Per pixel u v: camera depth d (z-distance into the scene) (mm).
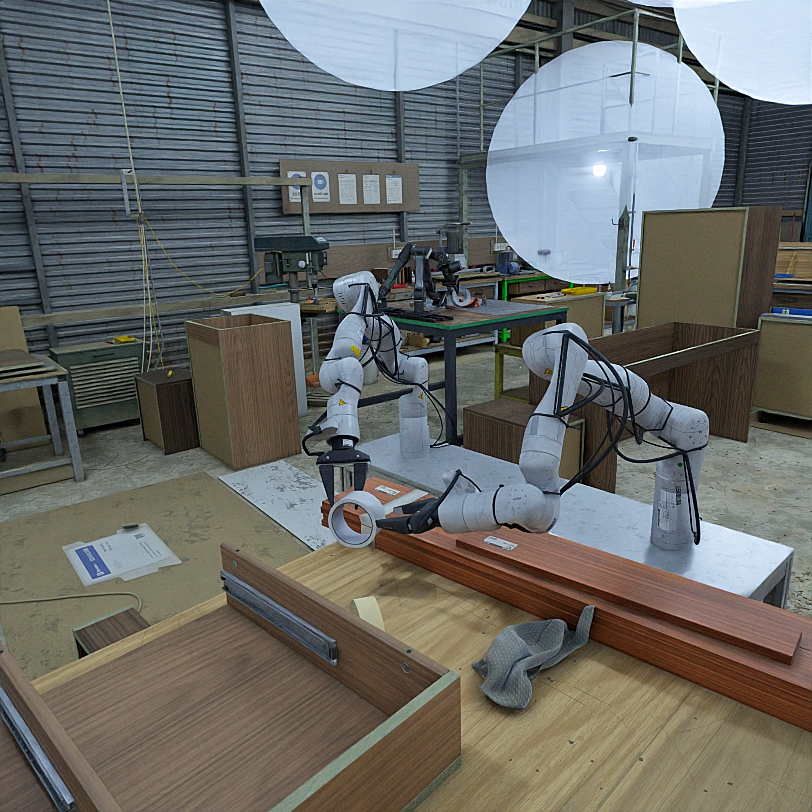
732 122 11099
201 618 1269
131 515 3469
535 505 1059
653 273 4994
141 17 5244
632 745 952
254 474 3987
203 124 5714
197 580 2802
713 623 1081
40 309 5223
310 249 5153
